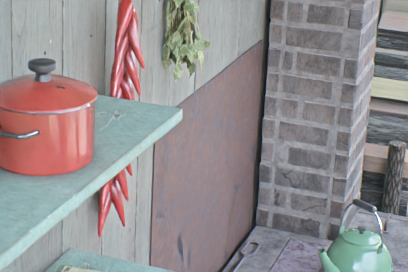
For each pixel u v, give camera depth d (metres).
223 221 2.835
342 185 2.974
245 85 2.837
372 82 4.362
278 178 3.049
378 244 2.741
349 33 2.839
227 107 2.701
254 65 2.895
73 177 1.394
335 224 3.019
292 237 3.056
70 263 1.813
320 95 2.923
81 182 1.378
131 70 1.865
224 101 2.667
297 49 2.913
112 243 2.078
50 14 1.666
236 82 2.747
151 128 1.597
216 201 2.738
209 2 2.437
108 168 1.432
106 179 1.430
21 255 1.698
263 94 3.063
